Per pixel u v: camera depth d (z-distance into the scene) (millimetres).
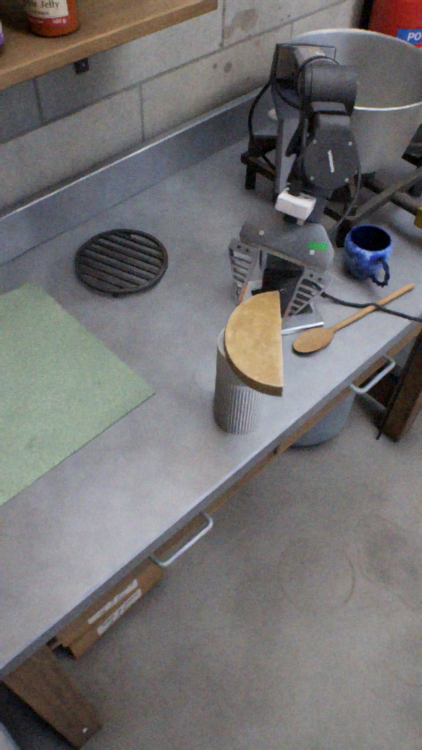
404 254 1271
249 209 1344
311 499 1921
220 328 1133
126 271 1193
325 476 1971
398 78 1282
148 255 1226
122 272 1214
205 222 1313
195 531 1847
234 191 1382
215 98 1394
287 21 1405
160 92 1270
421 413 2130
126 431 994
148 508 914
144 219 1314
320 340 1113
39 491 925
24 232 1208
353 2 1529
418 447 2046
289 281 1072
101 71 1139
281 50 877
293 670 1618
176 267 1227
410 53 1243
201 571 1774
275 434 999
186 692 1578
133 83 1208
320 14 1470
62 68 1078
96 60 1117
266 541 1834
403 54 1254
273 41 1413
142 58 1186
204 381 1059
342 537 1848
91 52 842
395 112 1087
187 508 917
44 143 1147
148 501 921
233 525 1862
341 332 1135
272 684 1596
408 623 1699
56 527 891
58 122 1141
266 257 1033
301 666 1624
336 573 1781
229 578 1764
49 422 996
